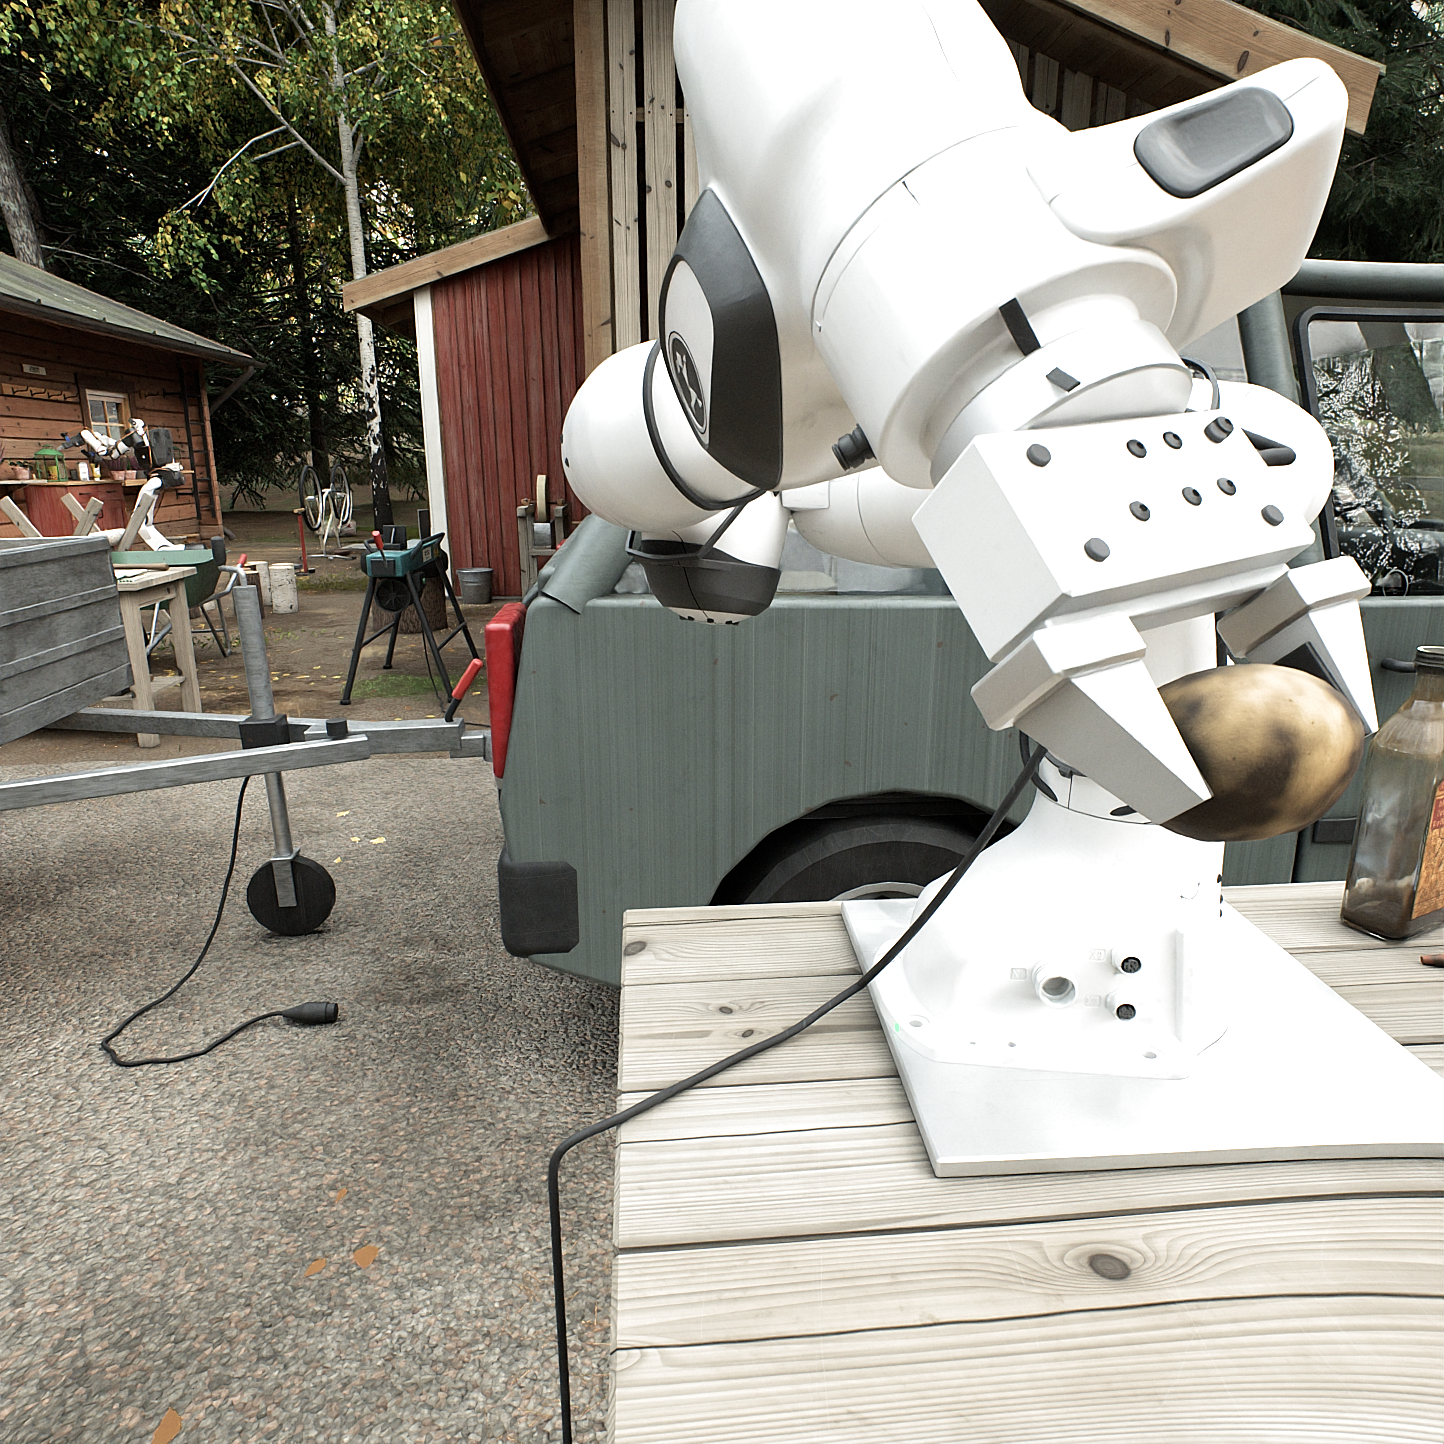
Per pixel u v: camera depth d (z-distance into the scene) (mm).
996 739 1561
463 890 2694
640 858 1552
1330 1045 607
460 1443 1186
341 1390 1253
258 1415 1228
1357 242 6813
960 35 268
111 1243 1489
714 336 330
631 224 3609
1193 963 579
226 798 3407
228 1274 1427
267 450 17105
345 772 3692
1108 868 586
